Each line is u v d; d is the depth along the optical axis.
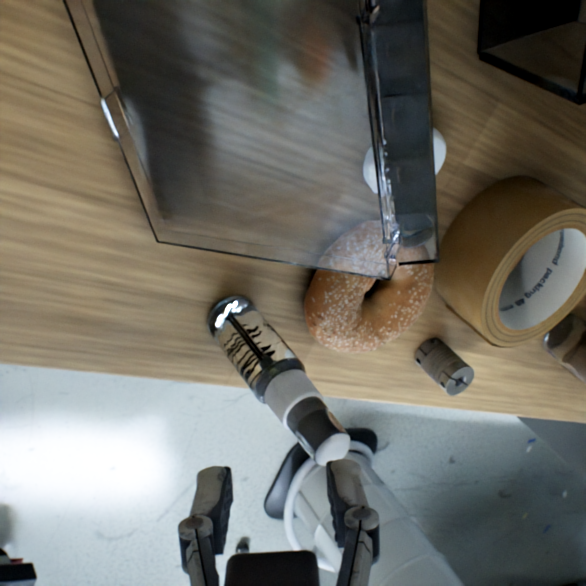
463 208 0.470
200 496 0.266
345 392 0.514
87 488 1.729
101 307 0.374
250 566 0.178
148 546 1.958
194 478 1.902
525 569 3.436
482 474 2.696
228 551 2.155
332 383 0.501
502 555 3.206
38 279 0.348
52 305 0.360
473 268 0.456
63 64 0.301
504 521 3.021
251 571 0.176
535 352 0.613
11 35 0.286
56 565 1.819
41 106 0.306
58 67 0.301
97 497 1.762
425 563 1.796
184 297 0.398
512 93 0.437
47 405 1.540
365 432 2.148
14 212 0.325
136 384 1.630
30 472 1.615
